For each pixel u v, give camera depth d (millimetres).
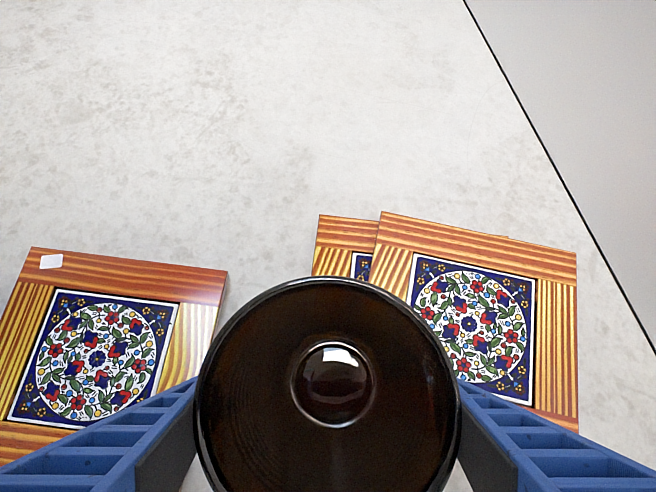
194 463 228
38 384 233
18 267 268
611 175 262
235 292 265
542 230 288
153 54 339
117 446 106
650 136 232
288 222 285
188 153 304
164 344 243
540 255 262
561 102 289
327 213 288
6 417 228
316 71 337
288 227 283
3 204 284
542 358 238
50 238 276
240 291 266
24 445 221
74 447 97
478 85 336
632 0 226
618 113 249
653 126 230
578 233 287
